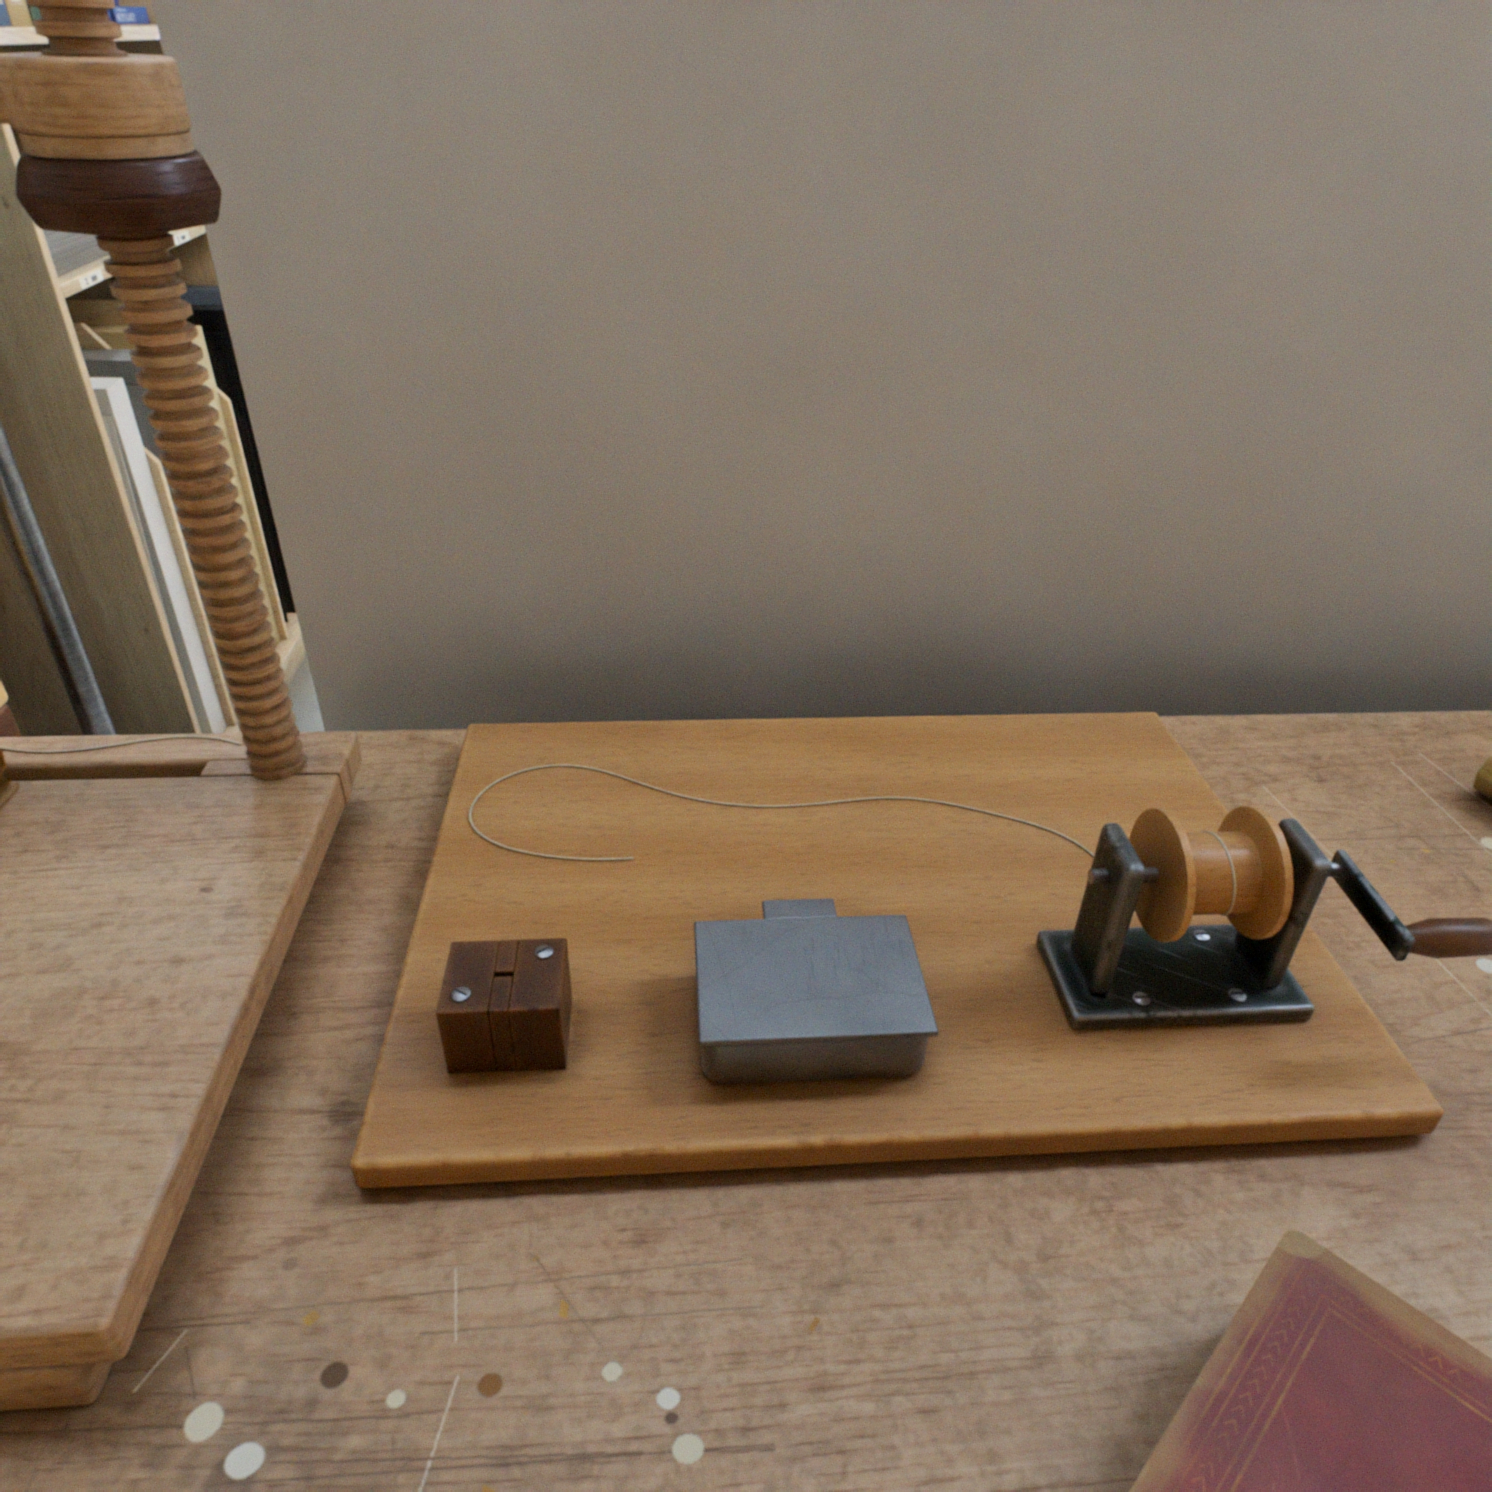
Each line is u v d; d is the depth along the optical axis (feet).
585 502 2.062
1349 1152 1.318
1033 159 1.792
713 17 1.642
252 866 1.482
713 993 1.304
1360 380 2.059
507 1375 1.072
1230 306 1.958
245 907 1.414
